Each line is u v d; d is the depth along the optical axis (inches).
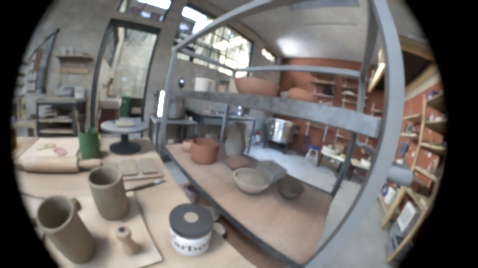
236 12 10.15
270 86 13.61
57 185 5.11
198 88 20.44
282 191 15.40
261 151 138.10
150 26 60.10
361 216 3.58
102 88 91.21
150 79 73.02
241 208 13.35
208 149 21.79
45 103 19.13
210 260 6.10
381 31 2.59
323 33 82.22
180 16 70.09
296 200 15.55
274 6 7.85
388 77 2.95
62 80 31.87
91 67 44.21
